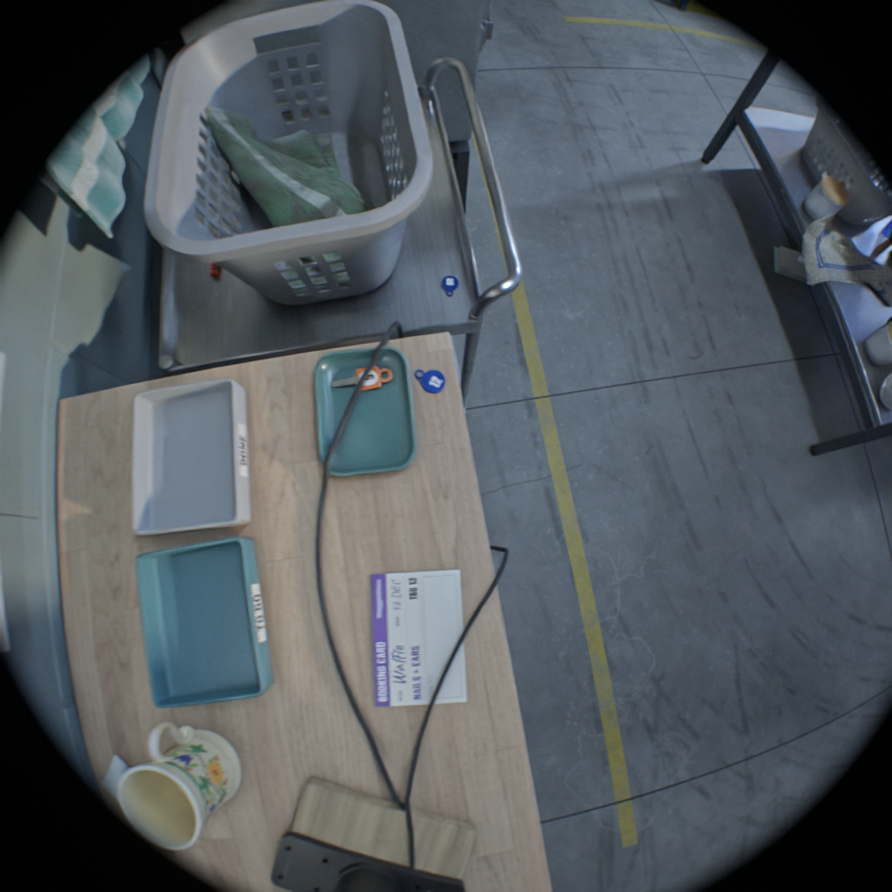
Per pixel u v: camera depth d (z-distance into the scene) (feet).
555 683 4.189
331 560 1.573
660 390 4.870
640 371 4.906
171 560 1.524
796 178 4.465
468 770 1.444
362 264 2.047
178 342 2.301
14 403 1.411
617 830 3.898
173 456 1.603
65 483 1.577
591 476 4.631
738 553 4.529
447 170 2.601
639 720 4.140
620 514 4.562
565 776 4.003
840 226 4.361
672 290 5.149
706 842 3.874
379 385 1.688
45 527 1.496
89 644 1.459
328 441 1.636
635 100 5.819
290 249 1.774
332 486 1.627
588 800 3.959
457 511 1.629
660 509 4.591
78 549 1.529
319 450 1.595
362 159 2.584
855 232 4.364
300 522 1.595
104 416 1.640
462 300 2.422
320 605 1.519
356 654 1.510
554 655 4.244
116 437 1.626
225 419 1.641
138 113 2.373
